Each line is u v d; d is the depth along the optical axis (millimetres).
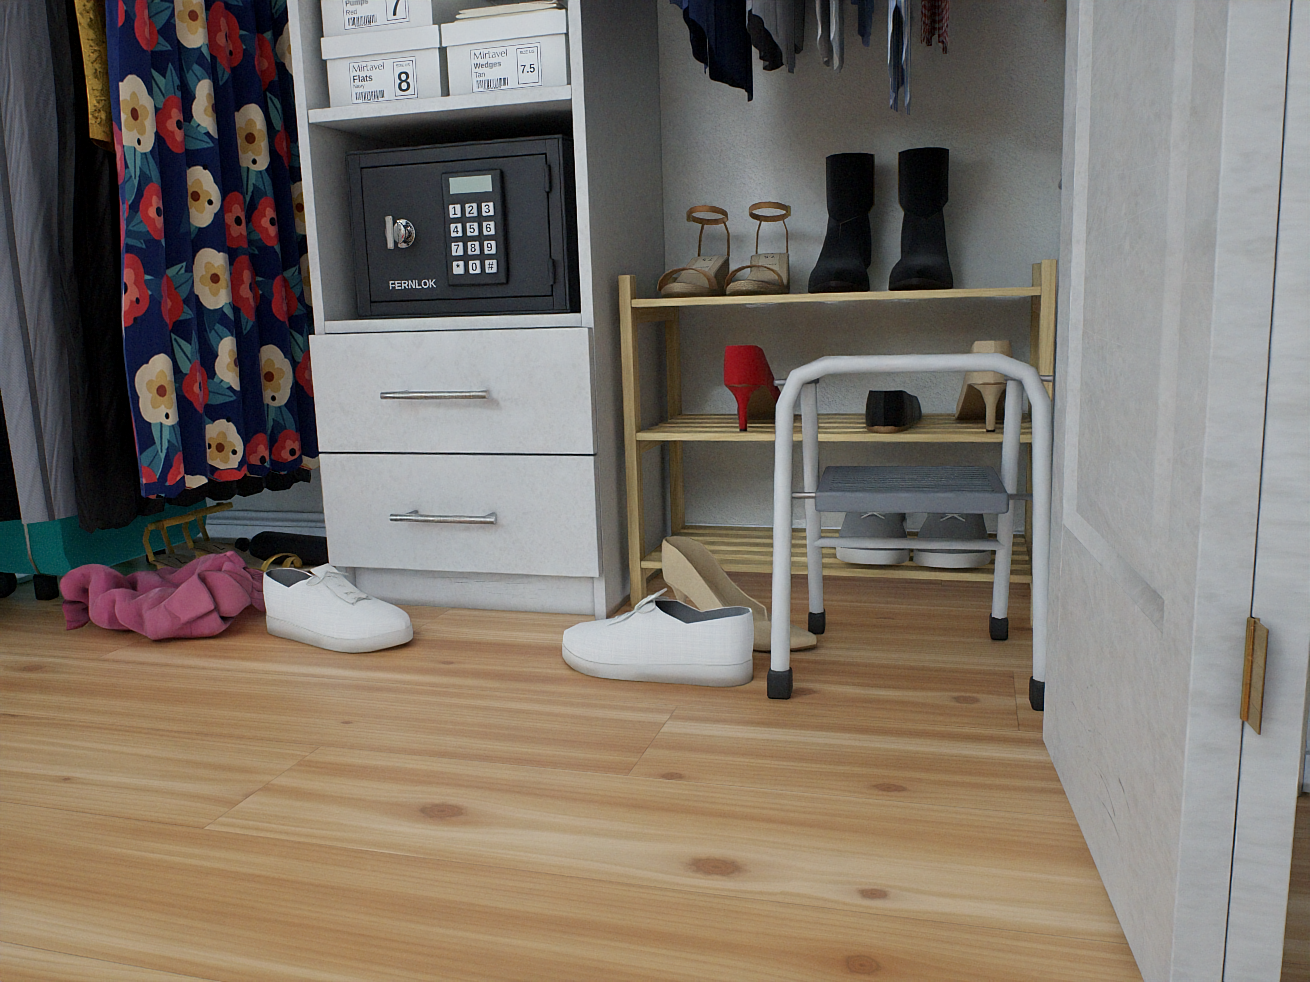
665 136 1812
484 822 982
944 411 1769
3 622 1682
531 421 1542
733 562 1607
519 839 949
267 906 853
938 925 798
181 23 1565
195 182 1604
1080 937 777
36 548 1740
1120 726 769
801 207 1772
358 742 1173
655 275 1797
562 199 1532
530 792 1040
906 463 1802
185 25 1568
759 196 1788
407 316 1633
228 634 1583
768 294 1560
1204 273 584
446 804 1020
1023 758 1078
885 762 1080
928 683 1294
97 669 1442
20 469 1518
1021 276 1698
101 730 1228
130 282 1479
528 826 972
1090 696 868
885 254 1749
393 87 1566
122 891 880
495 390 1549
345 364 1609
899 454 1802
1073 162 934
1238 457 582
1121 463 778
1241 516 587
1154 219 690
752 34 1378
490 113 1555
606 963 766
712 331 1852
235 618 1665
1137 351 733
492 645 1493
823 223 1767
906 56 1263
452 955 781
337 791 1054
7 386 1494
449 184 1563
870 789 1022
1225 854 623
